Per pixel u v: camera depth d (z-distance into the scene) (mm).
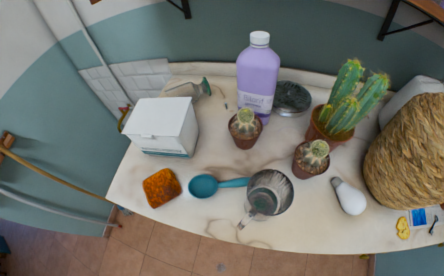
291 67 510
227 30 453
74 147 791
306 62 479
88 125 882
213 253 1006
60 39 527
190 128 381
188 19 439
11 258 789
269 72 302
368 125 422
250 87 352
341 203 299
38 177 554
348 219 294
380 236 253
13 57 333
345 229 283
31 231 1051
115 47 568
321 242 280
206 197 339
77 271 888
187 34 488
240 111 337
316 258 895
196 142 442
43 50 476
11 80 356
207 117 495
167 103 367
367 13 274
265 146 422
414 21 213
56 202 659
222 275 915
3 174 356
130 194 381
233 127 388
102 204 1042
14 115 404
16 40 318
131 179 404
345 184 306
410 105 185
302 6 332
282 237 299
